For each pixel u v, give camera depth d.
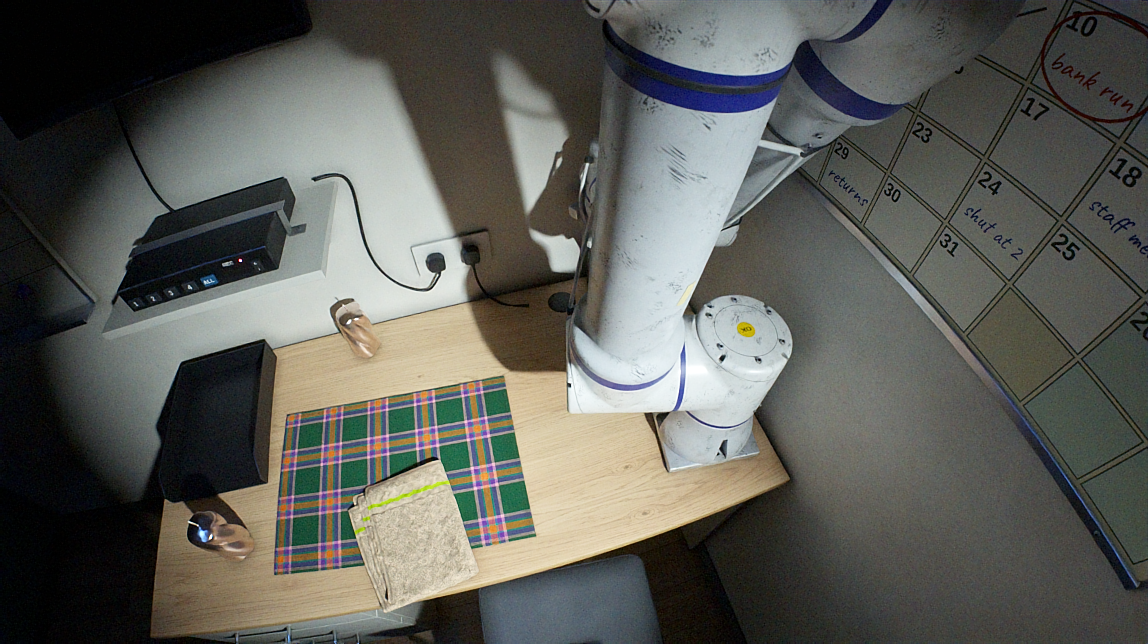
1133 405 0.237
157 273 0.541
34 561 1.061
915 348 0.488
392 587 0.674
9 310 0.633
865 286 0.554
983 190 0.350
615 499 0.798
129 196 0.621
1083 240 0.263
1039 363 0.325
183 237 0.592
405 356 1.003
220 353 0.972
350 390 0.943
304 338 1.033
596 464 0.842
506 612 0.893
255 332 0.965
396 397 0.929
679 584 1.329
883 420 0.563
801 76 0.280
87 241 0.637
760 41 0.192
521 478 0.821
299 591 0.668
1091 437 0.277
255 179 0.705
